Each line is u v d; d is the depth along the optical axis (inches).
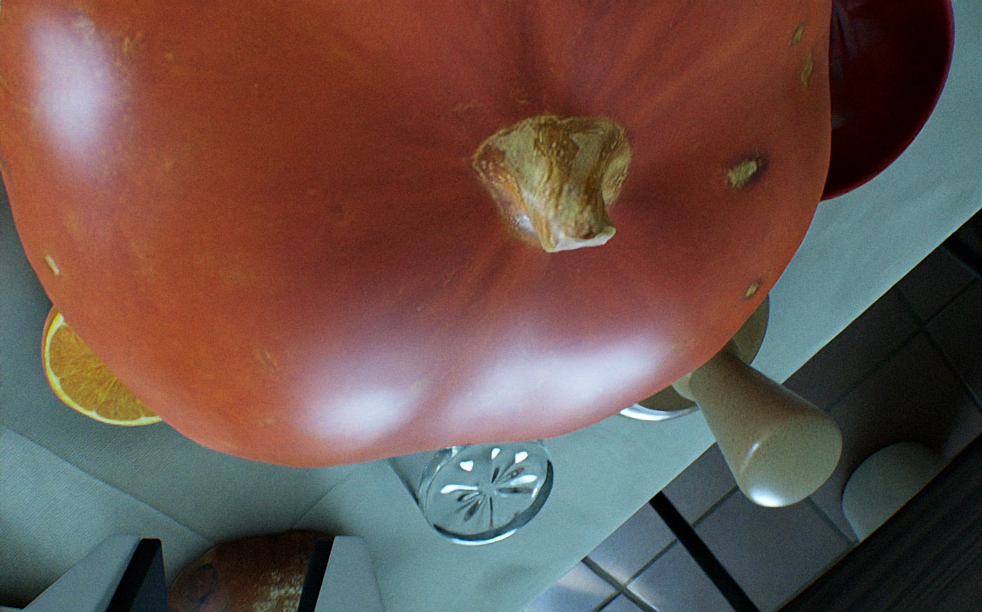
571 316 12.88
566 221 11.24
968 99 23.45
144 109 10.47
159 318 11.30
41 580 21.63
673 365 14.02
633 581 72.90
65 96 10.62
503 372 13.22
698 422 25.37
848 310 25.22
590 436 24.50
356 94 10.73
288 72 10.55
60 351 18.13
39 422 20.01
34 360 19.42
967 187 24.63
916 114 20.74
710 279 13.14
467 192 11.45
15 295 18.76
